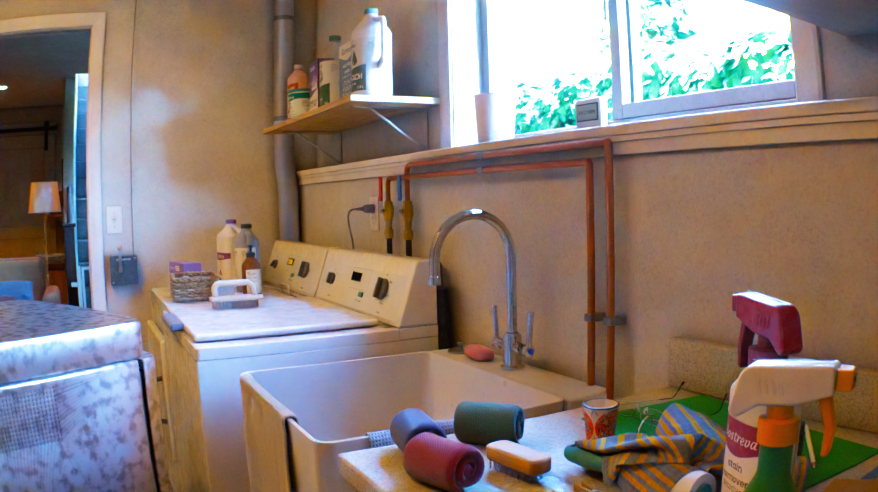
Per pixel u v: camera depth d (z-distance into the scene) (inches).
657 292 52.96
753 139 43.85
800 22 43.48
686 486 28.08
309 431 67.64
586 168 57.24
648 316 53.88
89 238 111.27
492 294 73.21
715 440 29.86
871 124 35.72
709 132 47.00
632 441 31.32
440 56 87.29
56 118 280.78
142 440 65.24
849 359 38.13
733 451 23.95
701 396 46.84
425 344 76.13
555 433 41.46
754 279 44.86
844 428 36.85
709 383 46.95
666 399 47.16
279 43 122.57
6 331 57.48
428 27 91.03
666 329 52.23
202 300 97.03
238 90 123.11
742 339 25.17
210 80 120.62
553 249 64.05
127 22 112.77
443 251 81.77
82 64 206.31
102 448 60.79
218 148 121.90
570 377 62.58
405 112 95.69
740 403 19.67
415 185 87.13
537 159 64.75
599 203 58.36
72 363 59.13
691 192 49.53
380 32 86.35
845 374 17.65
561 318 63.44
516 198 68.73
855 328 37.79
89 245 111.59
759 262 44.45
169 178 117.98
